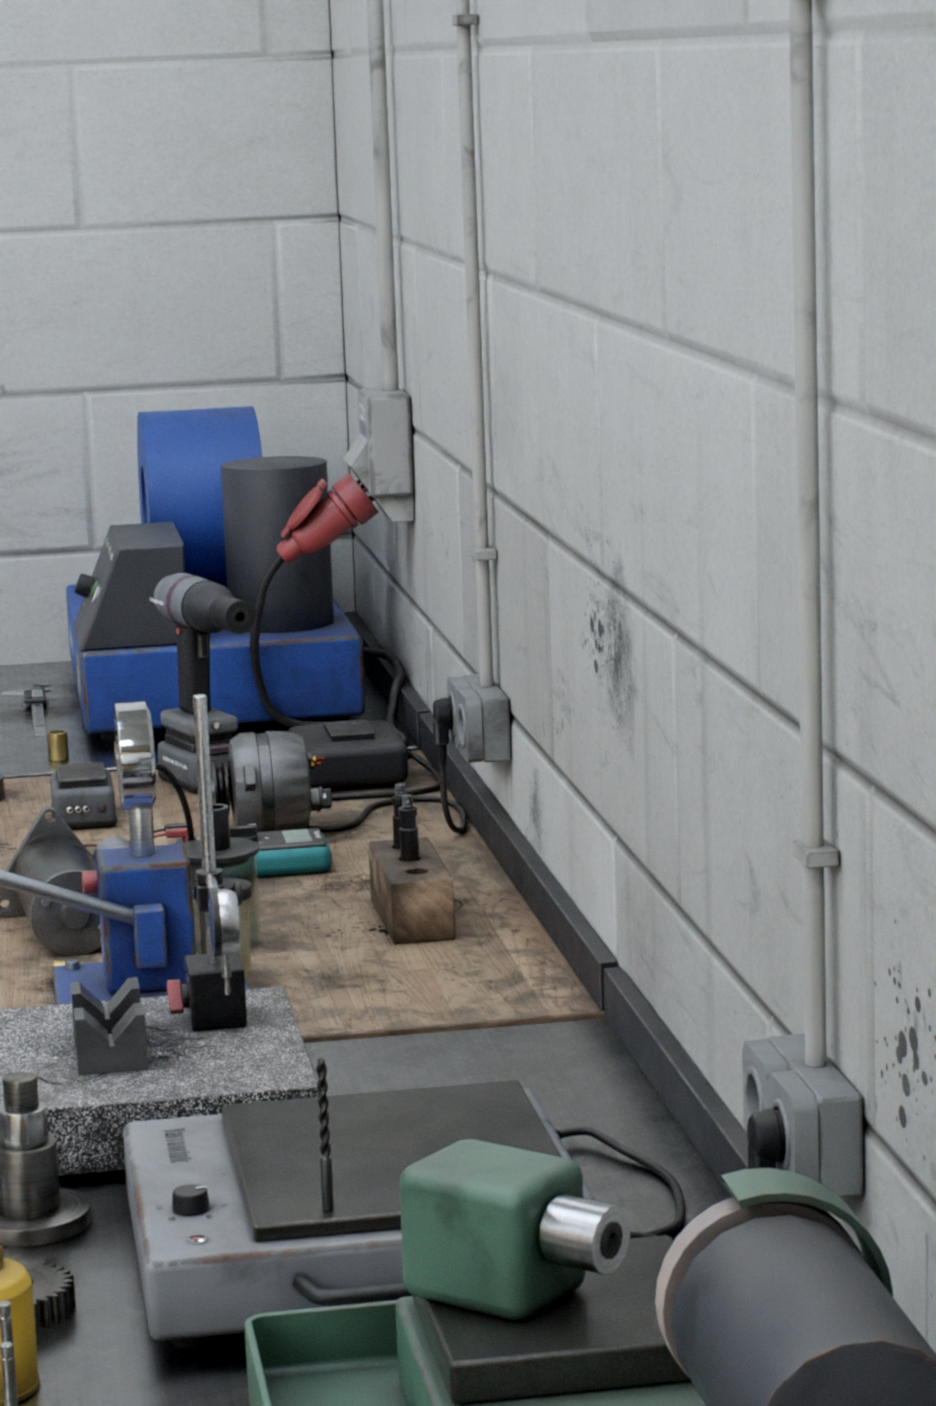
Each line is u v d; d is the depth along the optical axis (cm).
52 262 486.0
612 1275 206.7
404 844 337.7
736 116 236.7
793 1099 219.0
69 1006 290.7
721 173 242.6
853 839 217.8
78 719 451.3
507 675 359.9
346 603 503.7
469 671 389.9
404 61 408.9
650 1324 198.5
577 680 317.0
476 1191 198.9
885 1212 216.0
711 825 261.3
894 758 206.4
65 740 425.0
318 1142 245.2
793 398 226.0
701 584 259.0
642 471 279.0
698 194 250.7
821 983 224.0
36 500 492.8
